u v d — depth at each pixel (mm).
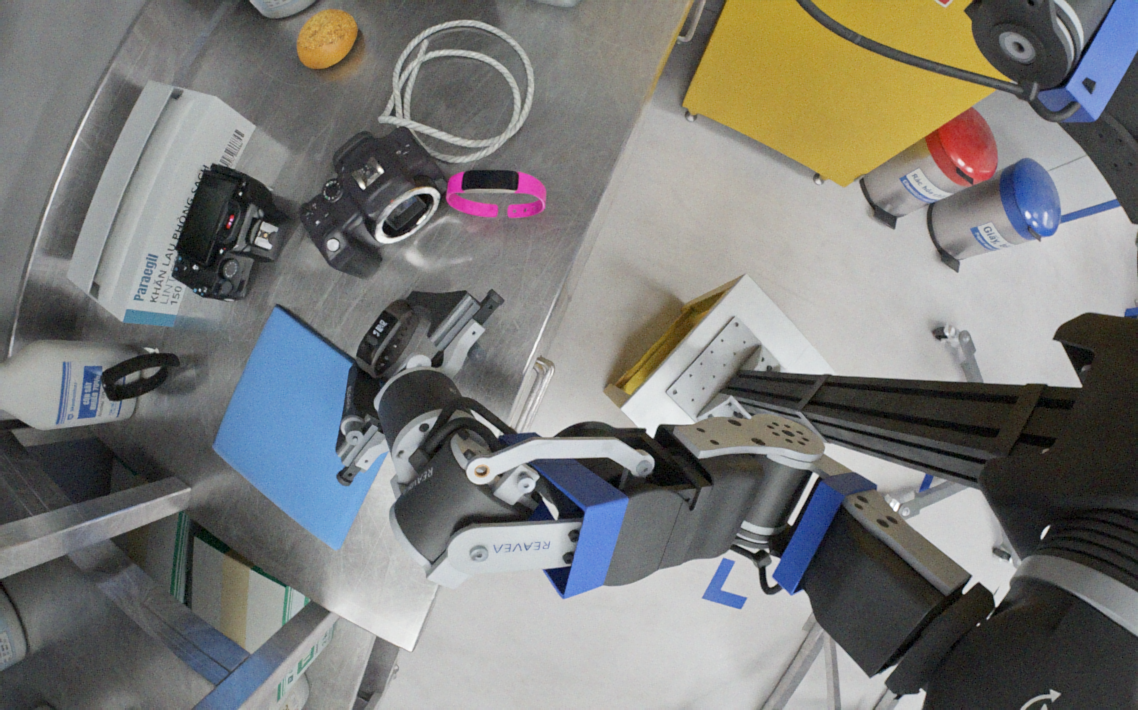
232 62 390
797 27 711
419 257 379
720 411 781
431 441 213
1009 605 126
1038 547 136
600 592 1248
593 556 192
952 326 1175
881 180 1175
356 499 363
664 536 209
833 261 1279
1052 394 184
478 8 388
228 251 320
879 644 158
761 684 1228
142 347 379
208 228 318
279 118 386
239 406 366
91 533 241
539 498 208
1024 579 130
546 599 1248
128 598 244
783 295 1277
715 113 1137
